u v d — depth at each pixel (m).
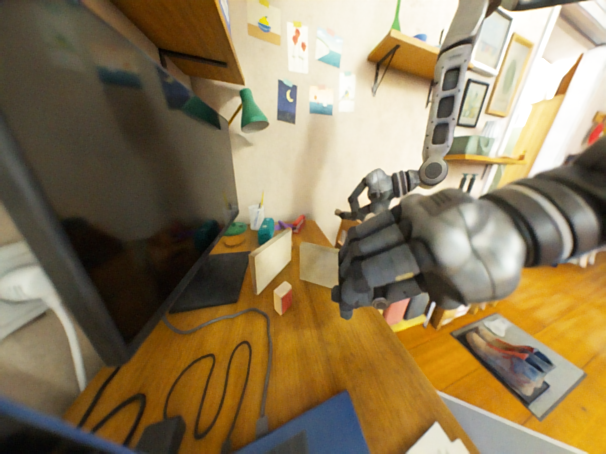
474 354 0.974
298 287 0.416
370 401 0.220
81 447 0.095
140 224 0.185
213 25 0.340
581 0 0.306
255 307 0.353
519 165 1.900
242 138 0.702
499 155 1.205
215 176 0.413
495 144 1.013
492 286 0.137
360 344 0.290
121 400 0.207
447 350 0.999
